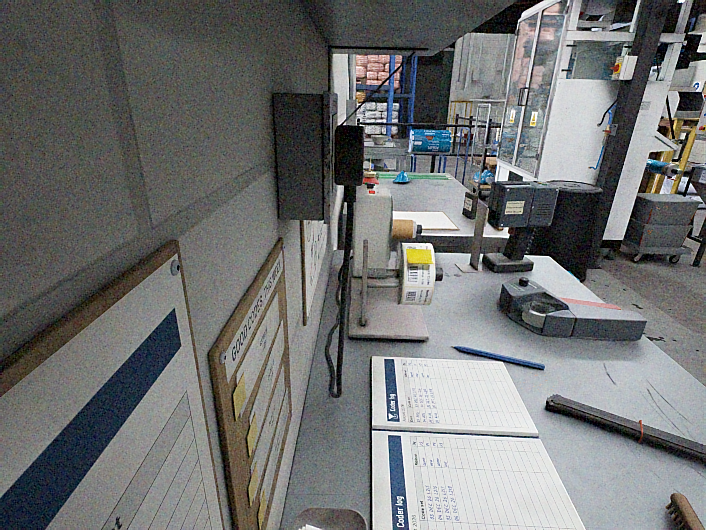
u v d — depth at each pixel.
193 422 0.159
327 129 0.301
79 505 0.094
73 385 0.091
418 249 0.629
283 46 0.334
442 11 0.435
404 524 0.378
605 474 0.442
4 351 0.077
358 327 0.688
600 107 2.946
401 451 0.457
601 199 3.050
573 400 0.533
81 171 0.097
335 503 0.403
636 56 2.673
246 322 0.231
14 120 0.078
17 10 0.078
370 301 0.778
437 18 0.471
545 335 0.702
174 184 0.146
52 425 0.085
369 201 0.812
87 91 0.099
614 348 0.673
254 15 0.244
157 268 0.128
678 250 3.281
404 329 0.685
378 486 0.415
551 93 2.922
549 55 2.993
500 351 0.658
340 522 0.376
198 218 0.169
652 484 0.432
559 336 0.699
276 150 0.311
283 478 0.396
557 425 0.508
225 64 0.196
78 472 0.093
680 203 3.174
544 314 0.716
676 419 0.523
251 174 0.248
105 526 0.104
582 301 0.759
